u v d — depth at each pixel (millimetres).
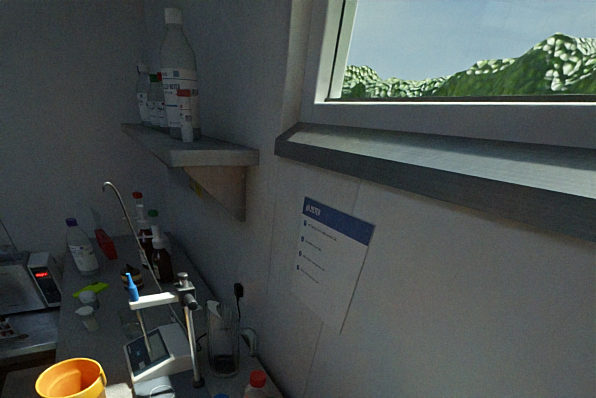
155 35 1162
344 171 433
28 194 1476
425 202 345
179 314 1092
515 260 280
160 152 685
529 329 284
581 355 255
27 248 1627
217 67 744
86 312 934
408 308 406
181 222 1633
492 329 315
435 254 351
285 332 783
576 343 256
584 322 248
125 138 1475
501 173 270
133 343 883
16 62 1189
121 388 797
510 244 281
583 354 254
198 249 1433
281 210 642
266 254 766
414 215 362
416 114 364
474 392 351
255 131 656
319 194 514
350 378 571
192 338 669
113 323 1032
